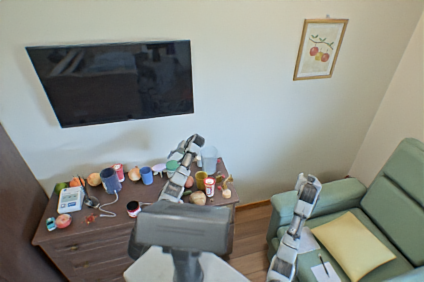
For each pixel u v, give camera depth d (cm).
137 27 111.6
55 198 137.1
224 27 123.0
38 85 113.7
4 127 120.4
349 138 206.9
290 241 87.0
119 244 135.7
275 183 213.9
